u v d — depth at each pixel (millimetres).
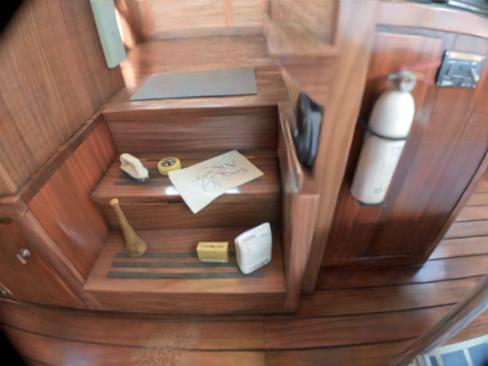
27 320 873
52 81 709
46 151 696
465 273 1015
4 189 564
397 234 932
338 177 621
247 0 2033
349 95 491
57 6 688
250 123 1005
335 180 627
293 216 614
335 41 430
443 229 916
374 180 620
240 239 758
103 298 867
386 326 875
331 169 605
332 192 652
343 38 426
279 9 1261
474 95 589
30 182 615
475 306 430
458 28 478
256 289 805
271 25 434
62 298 852
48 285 794
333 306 947
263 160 1018
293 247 675
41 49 649
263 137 1045
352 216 845
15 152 582
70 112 801
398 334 849
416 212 858
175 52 1726
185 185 902
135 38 2037
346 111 513
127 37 1897
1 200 556
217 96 1032
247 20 2133
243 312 924
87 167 866
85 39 858
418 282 1004
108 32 944
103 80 994
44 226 655
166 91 1077
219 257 864
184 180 923
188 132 1027
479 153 702
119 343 842
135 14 2009
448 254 1098
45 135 691
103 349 821
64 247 733
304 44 435
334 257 993
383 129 541
